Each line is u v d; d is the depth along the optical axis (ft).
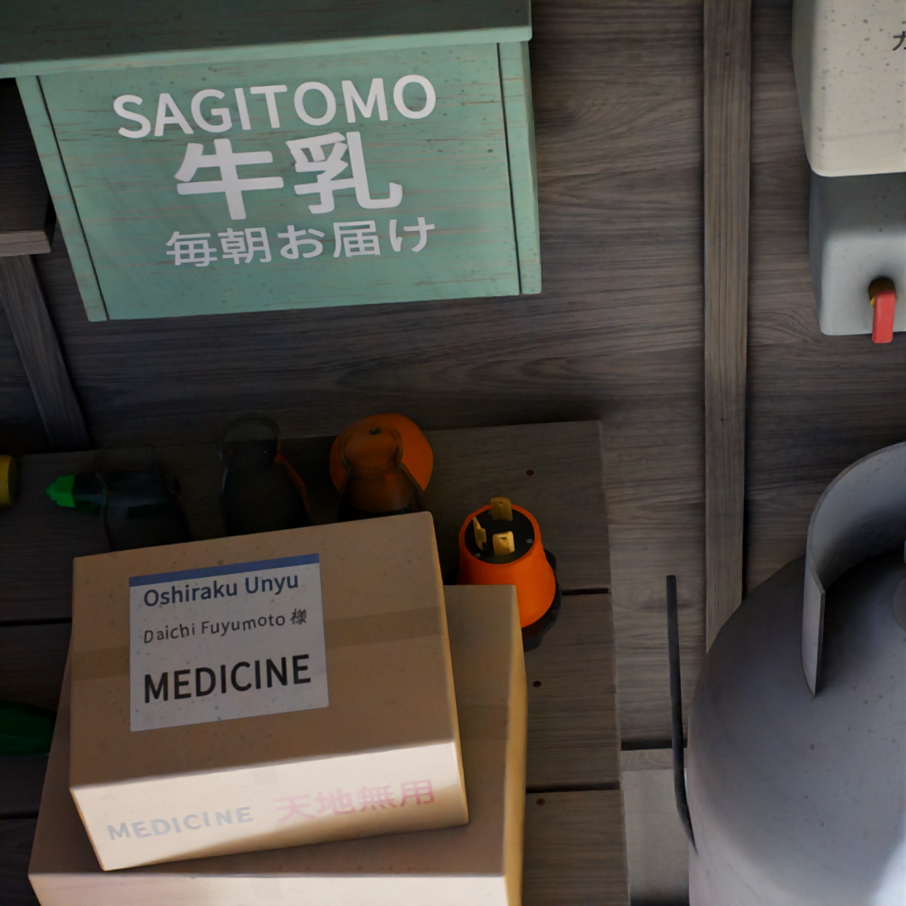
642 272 4.889
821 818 4.793
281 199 4.088
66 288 4.925
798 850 4.824
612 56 4.437
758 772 4.894
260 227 4.141
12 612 4.952
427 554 4.106
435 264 4.215
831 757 4.790
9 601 4.972
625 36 4.402
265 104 3.917
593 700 4.681
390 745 3.862
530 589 4.703
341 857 4.054
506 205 4.101
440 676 3.940
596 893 4.406
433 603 4.038
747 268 4.841
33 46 3.773
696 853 5.293
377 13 3.748
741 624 5.153
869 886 4.759
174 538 5.040
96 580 4.136
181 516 5.077
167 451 5.199
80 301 4.953
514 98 3.908
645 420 5.262
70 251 4.186
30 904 4.500
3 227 4.185
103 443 5.321
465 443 5.137
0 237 4.181
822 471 5.391
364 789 3.946
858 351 5.097
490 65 3.853
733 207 4.702
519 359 5.116
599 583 4.864
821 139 4.079
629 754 6.272
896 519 4.959
